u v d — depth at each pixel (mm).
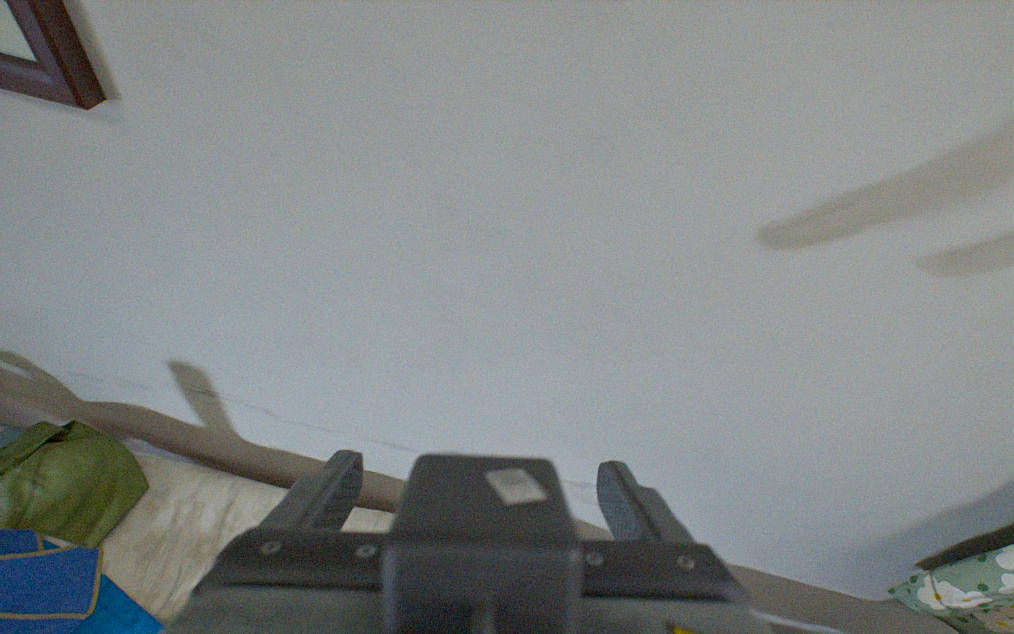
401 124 290
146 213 382
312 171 326
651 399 450
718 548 680
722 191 287
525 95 265
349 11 249
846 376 384
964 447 424
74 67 286
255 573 95
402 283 392
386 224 349
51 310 514
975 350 343
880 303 327
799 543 624
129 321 504
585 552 108
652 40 236
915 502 504
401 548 72
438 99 275
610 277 350
